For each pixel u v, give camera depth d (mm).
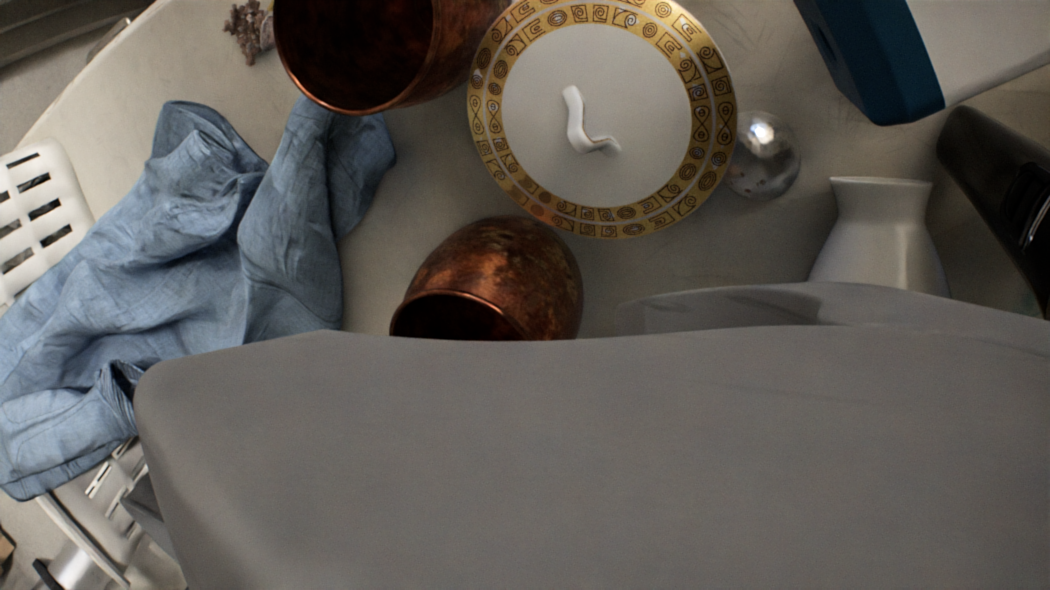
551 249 274
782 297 66
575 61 176
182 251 333
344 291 401
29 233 399
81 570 570
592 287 329
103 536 434
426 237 349
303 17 211
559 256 275
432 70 192
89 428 302
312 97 204
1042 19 65
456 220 335
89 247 348
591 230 218
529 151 201
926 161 218
